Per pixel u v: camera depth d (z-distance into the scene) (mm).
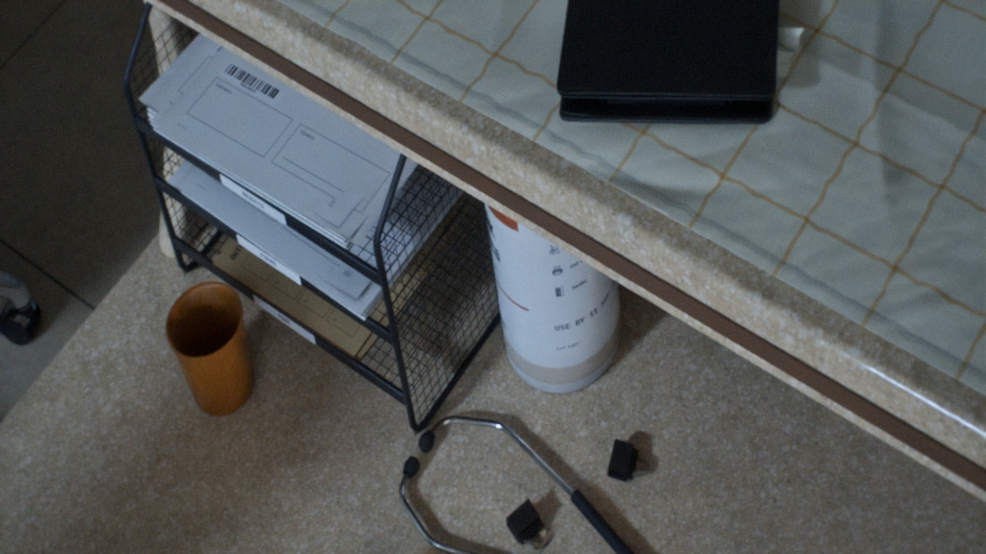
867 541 1273
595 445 1351
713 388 1366
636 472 1325
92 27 2920
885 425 878
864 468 1308
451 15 1037
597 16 998
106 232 2655
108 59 2870
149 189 2693
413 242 1278
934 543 1265
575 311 1322
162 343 1466
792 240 908
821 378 892
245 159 1304
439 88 1004
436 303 1335
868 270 890
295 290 1406
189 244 1461
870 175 925
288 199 1276
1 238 2677
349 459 1375
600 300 1333
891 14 989
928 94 951
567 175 955
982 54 963
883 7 993
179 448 1403
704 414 1354
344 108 1058
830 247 902
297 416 1405
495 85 1000
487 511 1331
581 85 967
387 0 1049
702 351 1387
